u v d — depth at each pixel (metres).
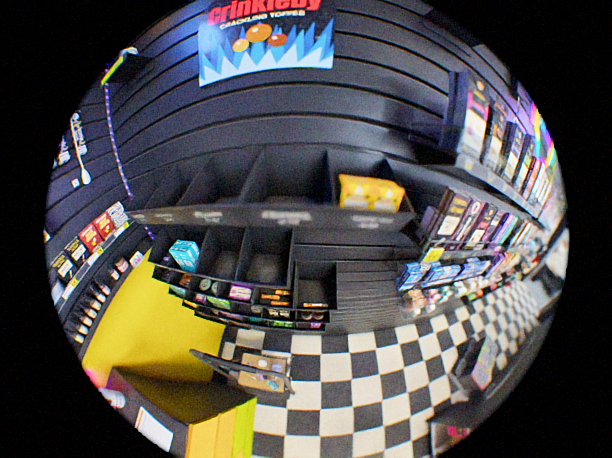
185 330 0.676
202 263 0.396
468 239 0.250
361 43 0.127
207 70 0.156
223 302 0.555
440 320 1.247
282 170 0.337
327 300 0.538
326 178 0.314
